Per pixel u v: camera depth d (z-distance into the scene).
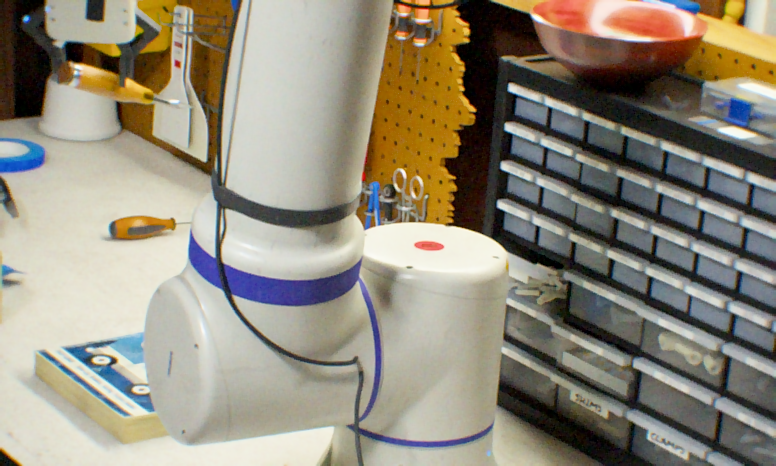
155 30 2.312
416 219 2.662
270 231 1.743
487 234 2.290
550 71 2.184
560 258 2.215
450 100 2.581
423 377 1.881
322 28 1.650
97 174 3.040
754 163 1.949
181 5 3.083
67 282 2.595
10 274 2.553
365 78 1.698
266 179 1.721
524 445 2.221
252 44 1.679
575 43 2.091
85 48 3.362
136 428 2.147
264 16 1.660
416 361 1.871
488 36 2.688
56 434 2.157
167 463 2.110
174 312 1.818
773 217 1.956
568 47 2.100
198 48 3.060
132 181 3.020
